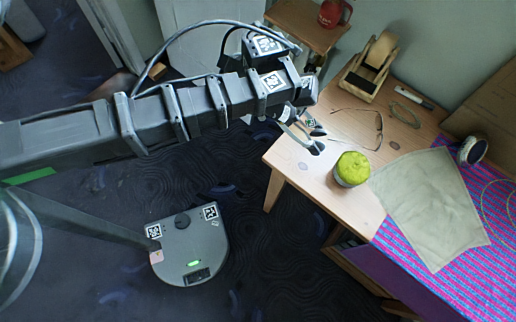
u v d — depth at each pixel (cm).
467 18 72.0
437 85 90.6
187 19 136.0
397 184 80.6
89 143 29.6
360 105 90.6
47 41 182.2
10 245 25.3
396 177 81.5
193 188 151.8
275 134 168.6
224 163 158.8
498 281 72.1
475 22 71.5
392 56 79.2
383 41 77.0
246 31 39.4
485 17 69.4
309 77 47.4
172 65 180.2
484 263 73.6
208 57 147.7
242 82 34.7
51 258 133.3
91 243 137.2
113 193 147.5
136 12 145.4
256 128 169.2
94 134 29.9
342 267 139.8
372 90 88.8
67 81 171.7
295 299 134.6
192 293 132.2
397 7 81.2
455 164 84.2
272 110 50.4
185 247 124.8
